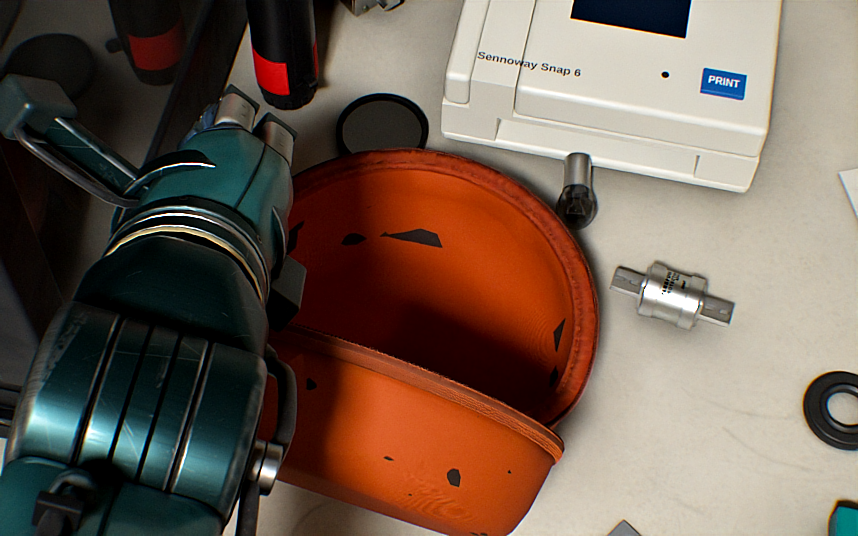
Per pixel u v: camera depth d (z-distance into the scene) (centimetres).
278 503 72.1
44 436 38.8
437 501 56.6
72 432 38.9
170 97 76.0
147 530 36.8
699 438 74.3
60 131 51.0
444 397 55.0
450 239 78.8
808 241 80.7
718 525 71.9
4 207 55.8
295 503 72.1
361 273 78.3
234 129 53.0
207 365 40.9
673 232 80.9
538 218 74.6
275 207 52.3
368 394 54.4
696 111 77.3
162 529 37.2
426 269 78.5
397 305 77.3
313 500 72.2
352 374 54.4
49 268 62.1
